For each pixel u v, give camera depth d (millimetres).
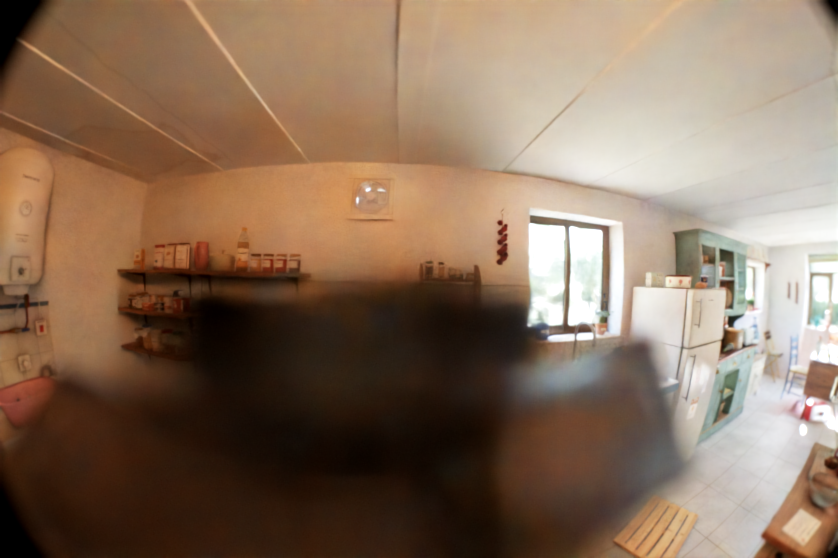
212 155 1234
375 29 578
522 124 1108
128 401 54
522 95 888
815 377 879
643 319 1712
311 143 1305
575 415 91
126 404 52
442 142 58
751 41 228
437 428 74
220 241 1499
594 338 1491
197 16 341
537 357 67
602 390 106
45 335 488
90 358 843
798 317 1768
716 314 1307
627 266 1877
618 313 1912
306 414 53
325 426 72
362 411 57
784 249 2075
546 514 56
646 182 1513
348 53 672
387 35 607
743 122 558
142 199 1355
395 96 941
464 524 94
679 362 1325
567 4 424
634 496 68
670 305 1454
